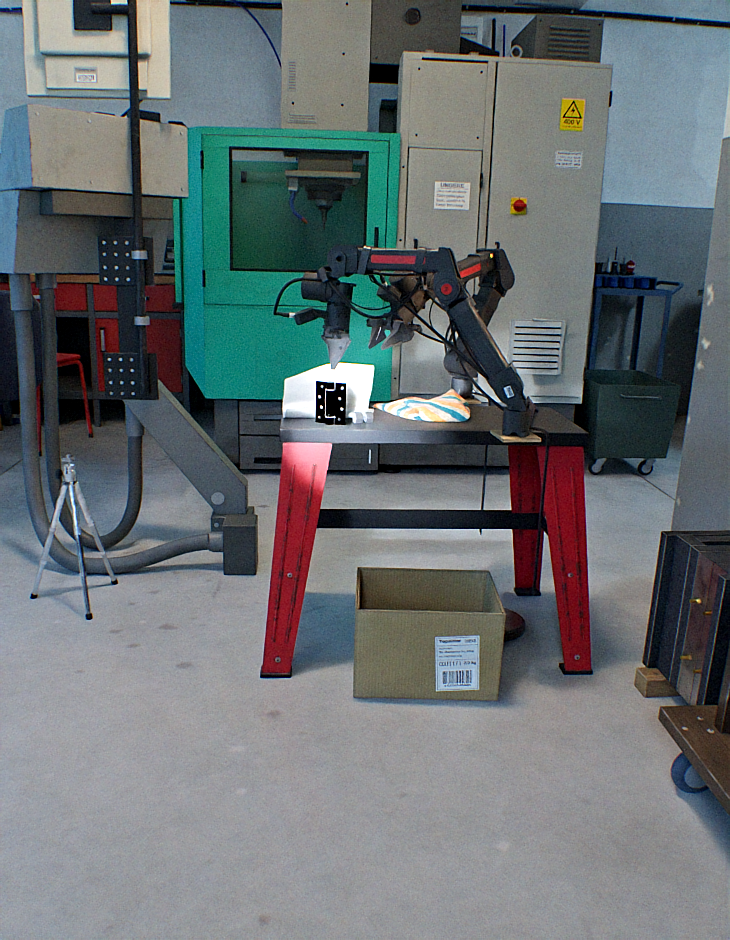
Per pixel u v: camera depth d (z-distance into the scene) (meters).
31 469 2.453
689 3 4.560
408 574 1.977
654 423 3.624
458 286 1.682
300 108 3.491
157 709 1.728
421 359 3.445
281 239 4.432
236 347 3.368
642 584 2.478
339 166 3.645
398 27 3.434
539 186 3.278
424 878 1.274
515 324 3.397
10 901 1.191
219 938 1.144
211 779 1.503
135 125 2.245
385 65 3.739
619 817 1.426
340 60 3.447
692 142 4.781
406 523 2.271
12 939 1.122
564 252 3.359
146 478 3.460
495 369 1.725
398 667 1.778
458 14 3.434
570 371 3.503
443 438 1.836
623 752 1.621
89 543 2.600
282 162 4.320
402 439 1.830
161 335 4.301
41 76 2.242
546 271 3.376
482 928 1.177
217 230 3.231
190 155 3.193
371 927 1.174
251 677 1.874
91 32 2.198
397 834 1.373
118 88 2.255
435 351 3.440
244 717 1.710
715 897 1.240
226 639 2.054
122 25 2.198
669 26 4.589
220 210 3.210
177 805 1.427
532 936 1.163
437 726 1.699
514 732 1.684
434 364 3.455
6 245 2.281
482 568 2.574
